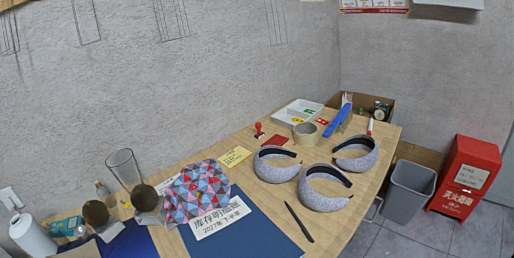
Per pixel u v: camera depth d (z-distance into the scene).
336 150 0.517
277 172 0.456
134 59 0.517
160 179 0.574
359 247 0.723
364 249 0.694
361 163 0.401
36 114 0.372
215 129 0.723
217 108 0.711
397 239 0.630
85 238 0.328
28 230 0.225
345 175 0.398
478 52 0.390
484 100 0.387
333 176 0.429
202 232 0.353
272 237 0.312
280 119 0.732
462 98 0.536
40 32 0.349
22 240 0.197
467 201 0.369
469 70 0.468
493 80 0.314
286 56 0.884
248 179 0.517
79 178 0.461
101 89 0.476
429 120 0.767
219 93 0.704
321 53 1.078
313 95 1.095
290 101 0.941
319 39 1.042
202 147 0.703
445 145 0.664
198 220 0.387
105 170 0.510
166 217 0.420
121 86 0.508
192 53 0.617
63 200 0.429
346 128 0.617
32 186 0.365
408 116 0.903
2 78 0.296
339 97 1.190
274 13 0.794
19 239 0.192
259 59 0.787
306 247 0.285
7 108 0.314
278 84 0.883
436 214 0.585
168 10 0.545
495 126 0.304
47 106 0.390
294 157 0.548
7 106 0.313
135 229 0.387
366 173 0.408
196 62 0.631
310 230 0.320
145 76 0.544
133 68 0.520
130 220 0.416
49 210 0.397
